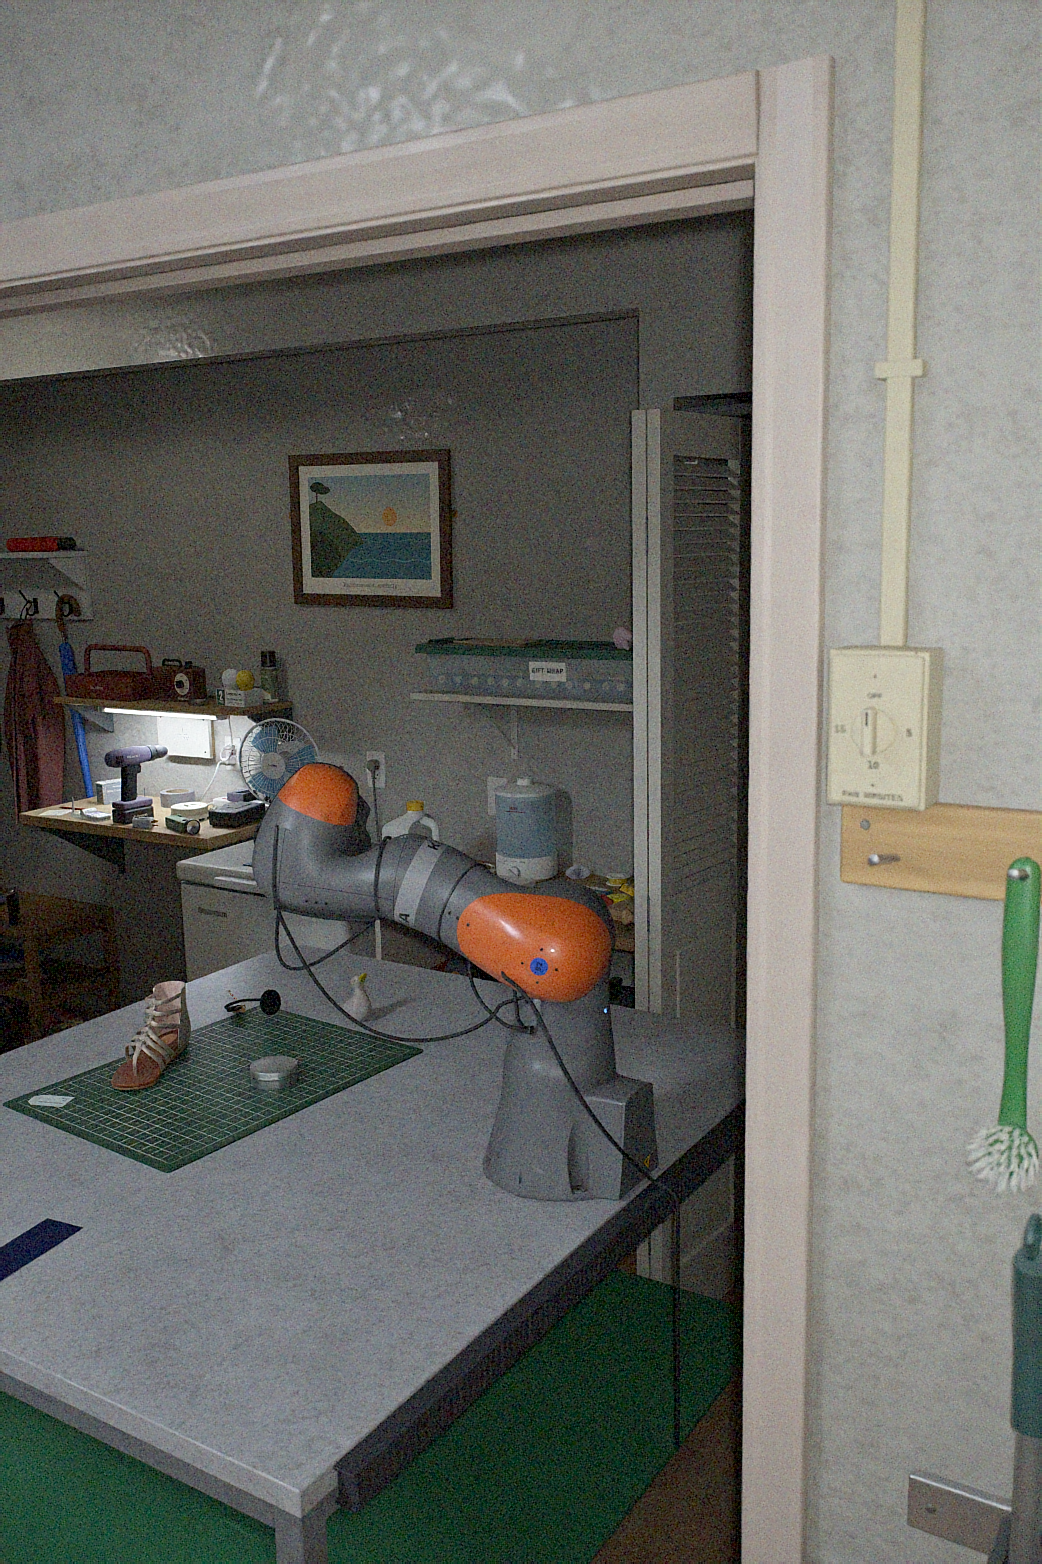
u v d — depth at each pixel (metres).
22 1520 2.158
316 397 4.119
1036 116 0.937
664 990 2.780
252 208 1.282
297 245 1.305
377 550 4.082
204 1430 1.472
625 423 3.607
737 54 1.036
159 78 1.330
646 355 2.883
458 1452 2.297
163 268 1.402
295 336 3.353
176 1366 1.587
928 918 1.069
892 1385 1.152
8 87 1.437
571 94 1.111
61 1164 2.108
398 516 4.022
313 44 1.231
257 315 3.404
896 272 0.988
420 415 3.936
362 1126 2.223
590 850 3.880
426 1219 1.917
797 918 1.110
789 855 1.106
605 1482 2.218
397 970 3.016
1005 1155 1.005
